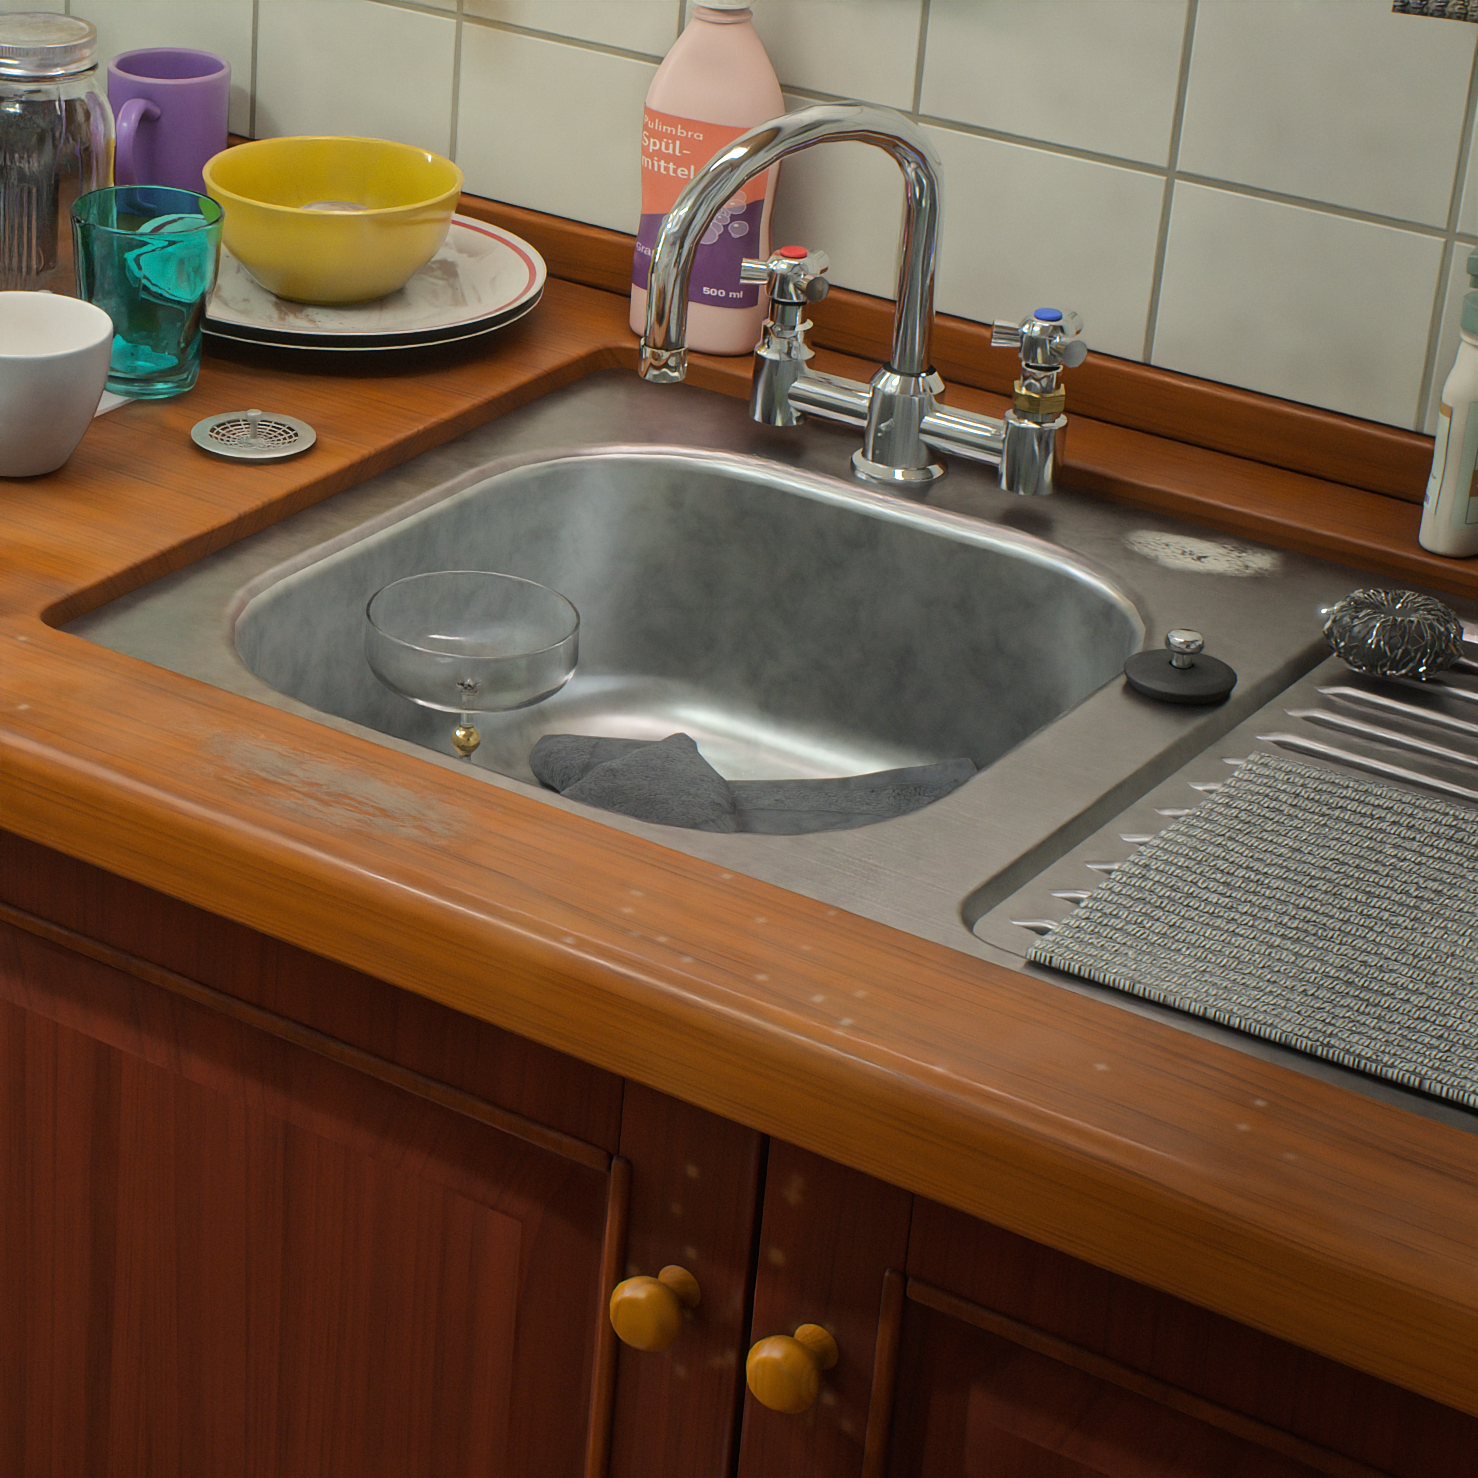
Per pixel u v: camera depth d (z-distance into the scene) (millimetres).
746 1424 1647
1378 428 2023
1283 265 2032
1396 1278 1379
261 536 1999
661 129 2176
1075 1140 1453
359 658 2022
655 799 2021
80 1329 1907
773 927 1594
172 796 1701
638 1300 1618
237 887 1684
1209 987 1577
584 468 2118
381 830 1668
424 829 1669
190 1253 1839
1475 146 1946
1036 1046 1509
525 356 2204
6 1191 1911
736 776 2112
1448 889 1662
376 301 2243
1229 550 2000
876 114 1971
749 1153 1600
